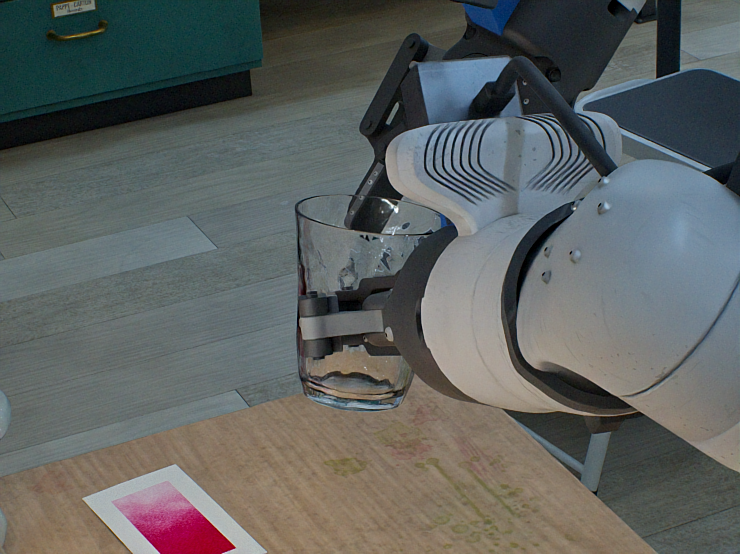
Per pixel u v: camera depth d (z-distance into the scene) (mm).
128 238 3492
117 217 3578
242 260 3383
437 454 1095
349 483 1072
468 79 748
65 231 3534
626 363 535
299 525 1037
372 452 1100
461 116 742
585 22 902
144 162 3810
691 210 529
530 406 681
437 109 741
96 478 1091
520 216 693
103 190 3695
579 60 907
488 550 1006
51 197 3679
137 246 3459
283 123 3957
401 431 1119
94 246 3469
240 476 1085
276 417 1142
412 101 751
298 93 4108
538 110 906
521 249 616
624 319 526
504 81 721
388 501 1054
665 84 2953
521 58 704
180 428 1136
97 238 3499
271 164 3766
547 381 608
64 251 3456
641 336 528
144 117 4020
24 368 3069
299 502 1057
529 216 689
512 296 613
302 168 3739
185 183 3704
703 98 2893
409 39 972
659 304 523
